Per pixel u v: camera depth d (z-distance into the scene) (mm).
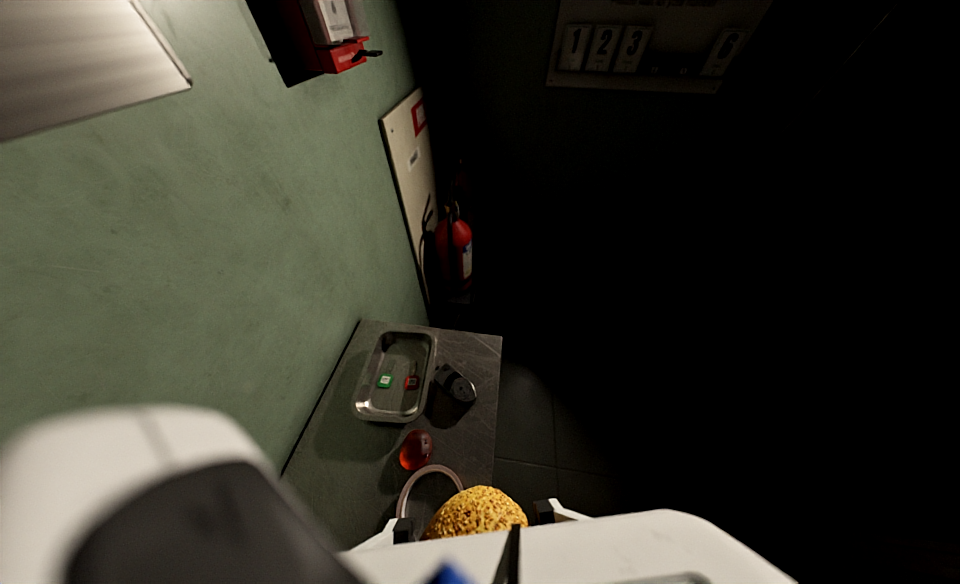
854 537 624
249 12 249
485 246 1636
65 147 155
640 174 1151
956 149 941
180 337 223
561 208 1343
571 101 975
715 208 1145
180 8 199
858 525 923
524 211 1389
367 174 492
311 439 379
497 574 84
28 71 66
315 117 347
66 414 166
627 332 1438
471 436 384
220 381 261
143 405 204
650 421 1140
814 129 877
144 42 85
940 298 1479
